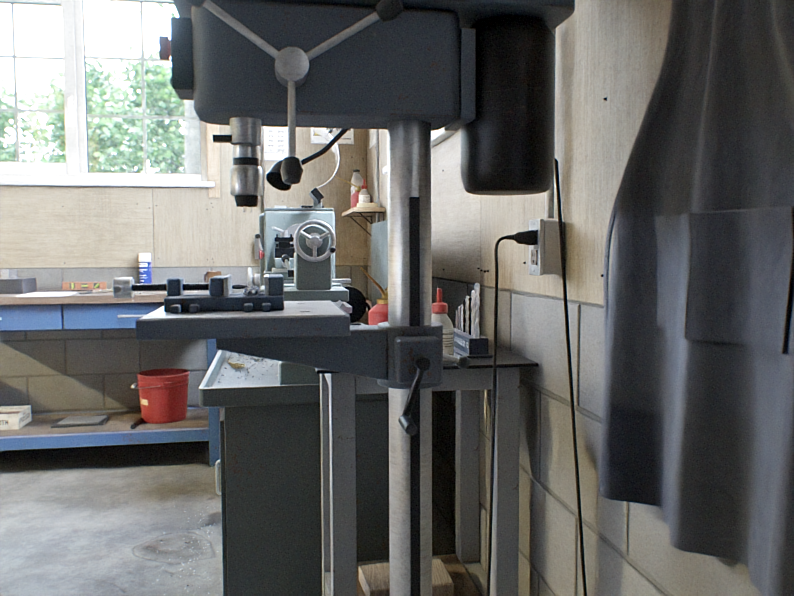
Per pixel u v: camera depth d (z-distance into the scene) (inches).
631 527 46.21
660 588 43.07
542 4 44.32
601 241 49.82
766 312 31.68
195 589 94.58
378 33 43.97
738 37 33.27
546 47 46.08
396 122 46.26
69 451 159.50
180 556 104.75
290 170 39.88
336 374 59.10
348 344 46.22
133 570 100.24
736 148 33.41
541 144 46.19
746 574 34.94
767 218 31.26
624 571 47.17
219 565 101.73
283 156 168.45
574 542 55.06
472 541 74.91
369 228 168.69
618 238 42.92
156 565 101.80
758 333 32.30
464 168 47.72
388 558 79.20
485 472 78.30
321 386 71.26
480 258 78.96
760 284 32.13
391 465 48.14
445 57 44.76
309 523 77.46
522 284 65.74
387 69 44.20
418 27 44.36
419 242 46.21
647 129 40.18
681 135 38.37
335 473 59.60
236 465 75.75
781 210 30.43
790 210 29.78
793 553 28.61
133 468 146.94
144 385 150.61
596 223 50.54
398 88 44.38
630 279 42.41
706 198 34.61
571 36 54.25
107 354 164.54
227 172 166.60
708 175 34.49
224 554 76.66
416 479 47.13
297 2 43.15
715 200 34.26
